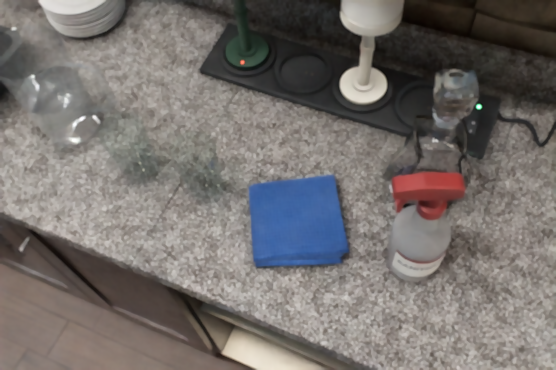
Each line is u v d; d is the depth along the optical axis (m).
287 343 1.246
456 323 0.840
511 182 0.958
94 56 1.165
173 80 1.120
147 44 1.175
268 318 0.859
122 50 1.170
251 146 1.027
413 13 1.065
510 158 0.982
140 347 1.761
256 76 1.093
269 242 0.903
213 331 1.469
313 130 1.038
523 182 0.956
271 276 0.894
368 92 1.036
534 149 0.989
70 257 1.282
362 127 1.035
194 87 1.108
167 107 1.085
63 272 1.449
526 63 0.989
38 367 1.749
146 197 0.983
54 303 1.852
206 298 0.892
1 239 1.154
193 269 0.908
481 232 0.913
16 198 0.997
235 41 1.122
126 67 1.145
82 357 1.756
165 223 0.954
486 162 0.981
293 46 1.128
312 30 1.139
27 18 1.233
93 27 1.162
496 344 0.821
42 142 1.057
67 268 1.374
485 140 0.986
